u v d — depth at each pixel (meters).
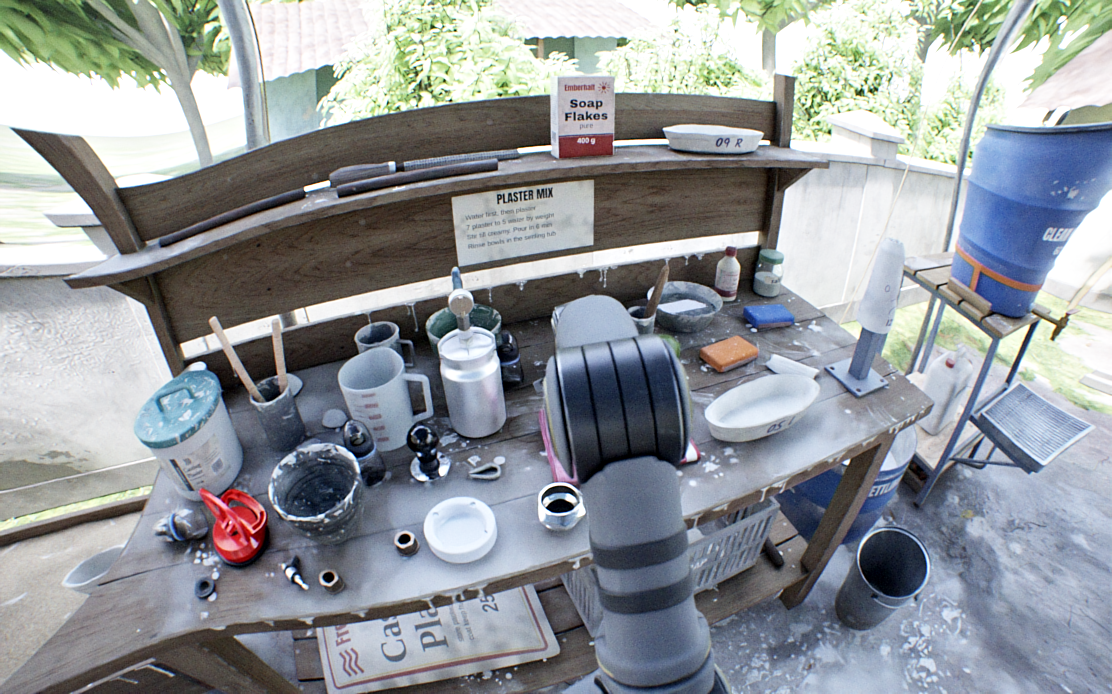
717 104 1.042
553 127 0.899
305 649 1.024
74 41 8.764
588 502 0.313
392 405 0.770
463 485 0.760
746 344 1.046
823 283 2.619
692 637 0.304
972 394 1.370
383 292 1.753
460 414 0.815
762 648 1.294
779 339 1.109
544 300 1.160
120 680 0.646
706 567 1.174
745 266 1.332
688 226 1.196
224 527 0.589
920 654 1.149
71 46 8.649
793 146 2.103
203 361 0.886
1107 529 1.473
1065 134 0.983
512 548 0.666
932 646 1.163
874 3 3.942
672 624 0.298
